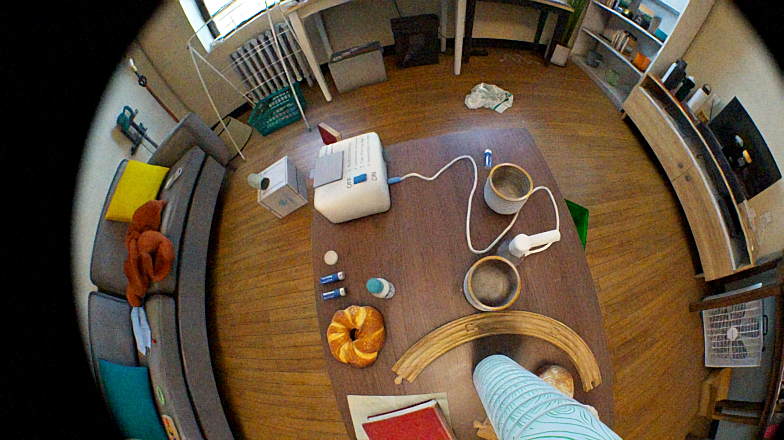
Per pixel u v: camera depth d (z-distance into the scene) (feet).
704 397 1.595
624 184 3.147
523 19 3.530
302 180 2.910
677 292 2.540
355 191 1.073
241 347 2.191
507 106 3.536
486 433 0.936
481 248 1.297
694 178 2.233
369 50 3.042
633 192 3.108
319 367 2.235
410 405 1.014
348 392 1.025
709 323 2.215
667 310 2.452
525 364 1.098
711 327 2.038
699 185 2.149
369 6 2.700
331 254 1.235
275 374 2.136
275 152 3.260
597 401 0.995
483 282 1.199
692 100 1.850
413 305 1.194
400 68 3.968
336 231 1.315
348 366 1.075
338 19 2.764
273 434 1.788
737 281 1.776
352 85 3.638
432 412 0.917
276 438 1.771
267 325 2.344
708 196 1.981
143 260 0.771
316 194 1.069
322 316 1.155
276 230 2.770
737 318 1.349
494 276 1.208
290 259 2.643
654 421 1.818
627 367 2.223
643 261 2.713
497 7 3.193
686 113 1.908
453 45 4.351
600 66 4.342
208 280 2.461
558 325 1.136
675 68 1.591
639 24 1.773
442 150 1.509
